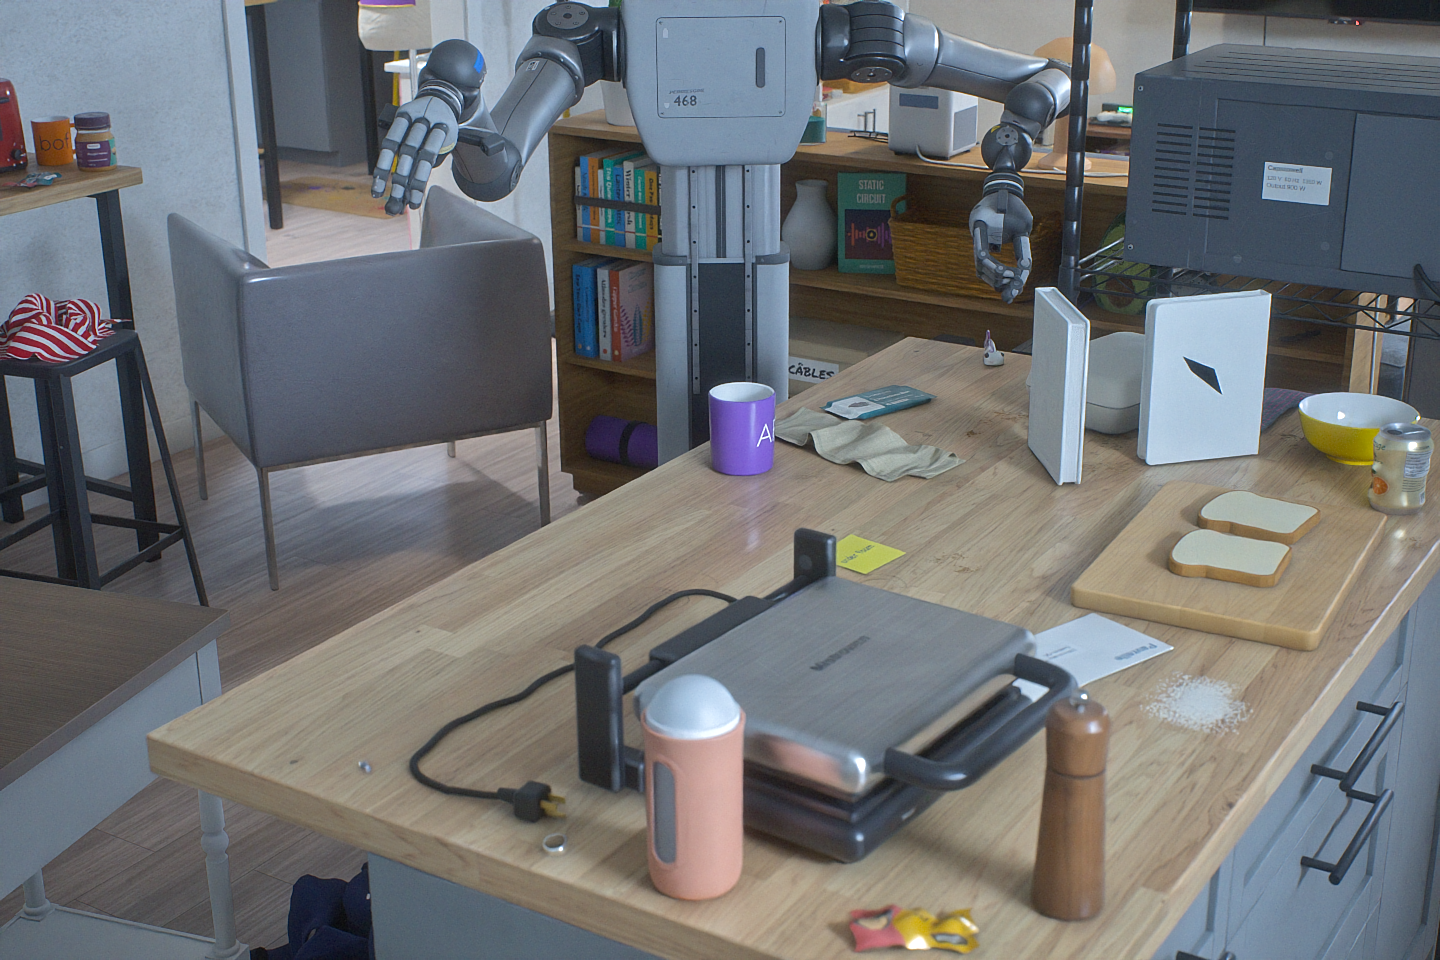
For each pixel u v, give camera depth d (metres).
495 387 4.439
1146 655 1.899
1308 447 2.468
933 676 1.620
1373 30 6.785
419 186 2.322
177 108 5.045
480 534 4.672
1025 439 2.507
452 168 2.815
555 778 1.688
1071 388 2.298
